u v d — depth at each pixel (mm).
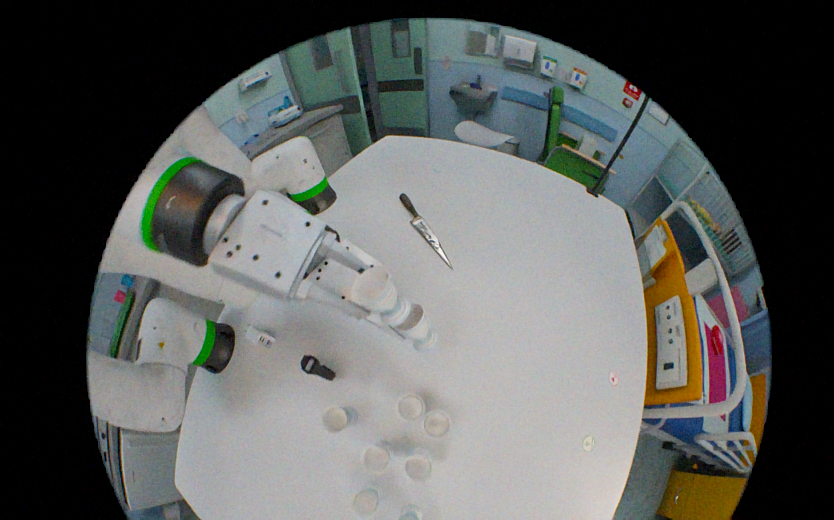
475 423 379
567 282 459
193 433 358
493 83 860
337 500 340
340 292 268
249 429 371
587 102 635
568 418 377
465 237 490
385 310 228
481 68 719
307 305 444
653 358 448
